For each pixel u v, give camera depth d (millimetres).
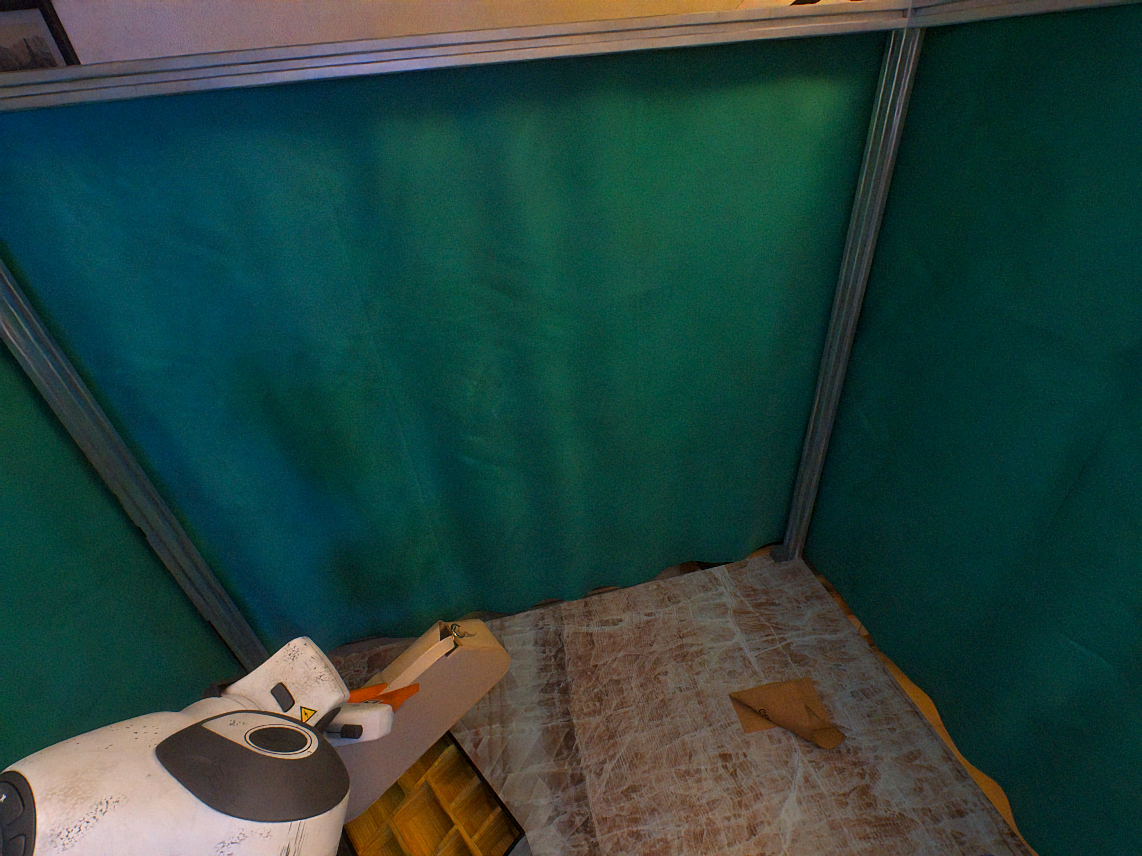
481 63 540
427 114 594
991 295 616
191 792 271
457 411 799
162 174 568
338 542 891
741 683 907
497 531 942
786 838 720
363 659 1003
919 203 691
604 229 697
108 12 821
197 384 703
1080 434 558
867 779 771
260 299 652
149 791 270
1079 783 608
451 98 592
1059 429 578
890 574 878
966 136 613
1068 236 526
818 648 949
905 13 606
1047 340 567
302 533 874
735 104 658
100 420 665
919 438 762
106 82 489
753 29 577
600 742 845
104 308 619
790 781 777
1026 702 670
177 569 789
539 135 630
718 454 969
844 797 755
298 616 951
